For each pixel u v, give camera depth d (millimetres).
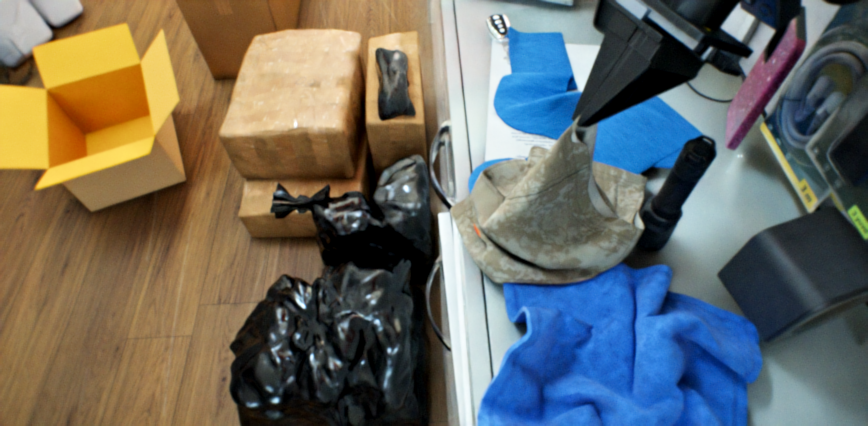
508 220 480
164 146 1707
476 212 524
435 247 1676
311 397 1137
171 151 1778
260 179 1648
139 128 1974
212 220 1742
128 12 2395
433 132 1954
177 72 2159
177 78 2138
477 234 539
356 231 1362
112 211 1767
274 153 1518
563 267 493
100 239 1705
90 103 1876
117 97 1903
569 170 457
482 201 525
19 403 1413
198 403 1409
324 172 1590
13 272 1640
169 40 2277
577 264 490
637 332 443
